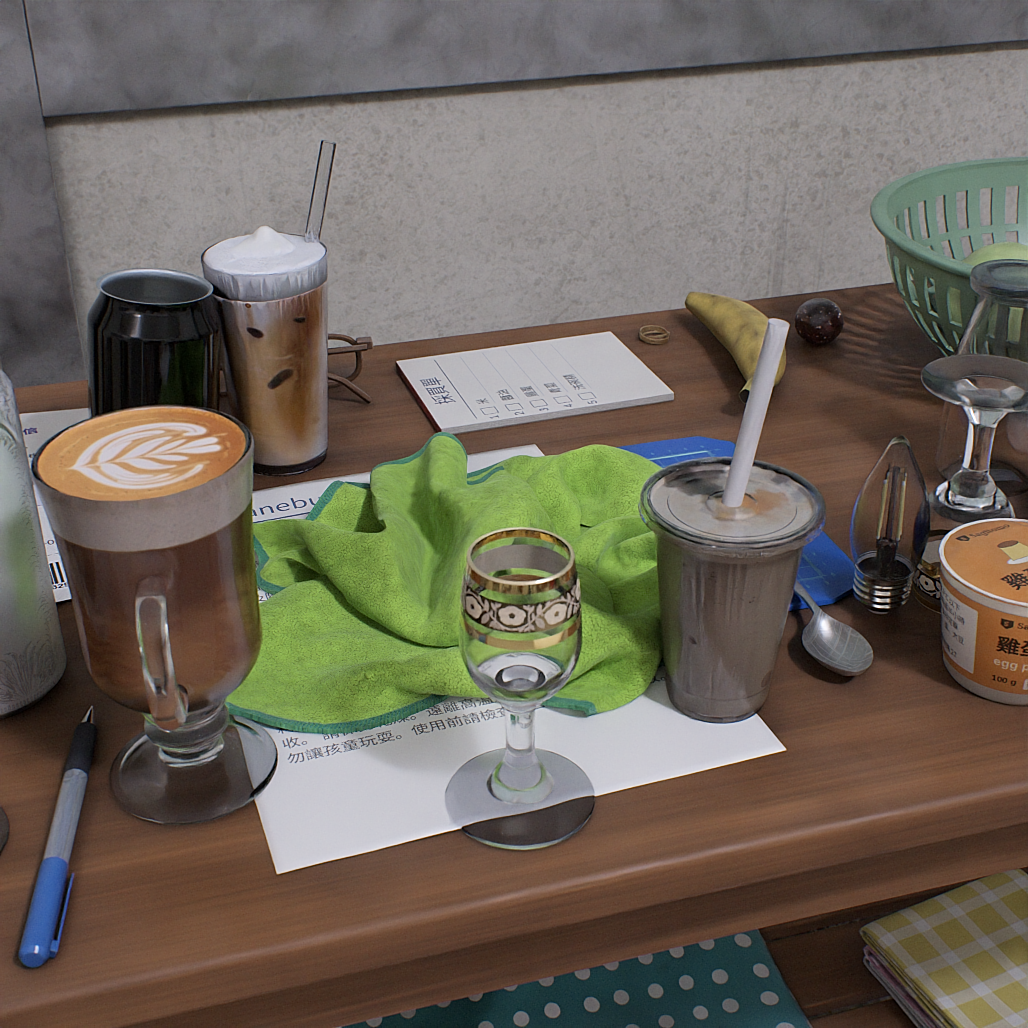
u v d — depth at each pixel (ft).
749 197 3.706
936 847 2.062
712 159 3.627
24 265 3.232
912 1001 3.477
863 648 2.114
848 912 3.841
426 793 1.871
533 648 1.658
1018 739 1.961
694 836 1.800
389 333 3.600
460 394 2.910
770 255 3.802
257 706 2.017
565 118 3.469
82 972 1.619
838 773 1.902
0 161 3.116
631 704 2.034
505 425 2.816
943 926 3.601
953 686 2.066
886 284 3.472
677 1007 3.545
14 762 1.940
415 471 2.531
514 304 3.659
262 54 3.168
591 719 2.005
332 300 3.517
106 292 2.438
